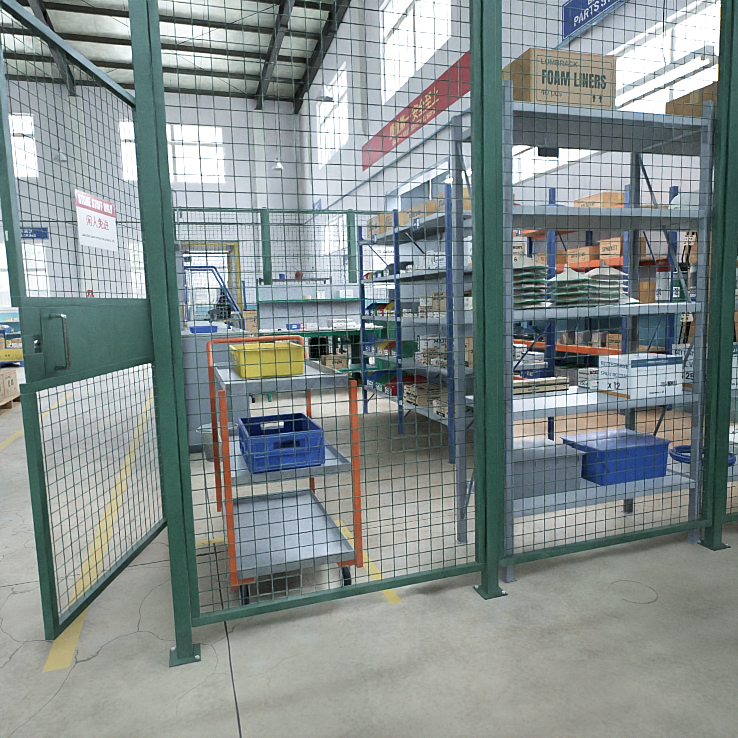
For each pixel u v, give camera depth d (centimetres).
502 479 218.0
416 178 1115.9
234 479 203.9
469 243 394.1
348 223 757.4
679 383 242.7
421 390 457.6
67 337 192.0
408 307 489.9
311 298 748.5
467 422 403.8
